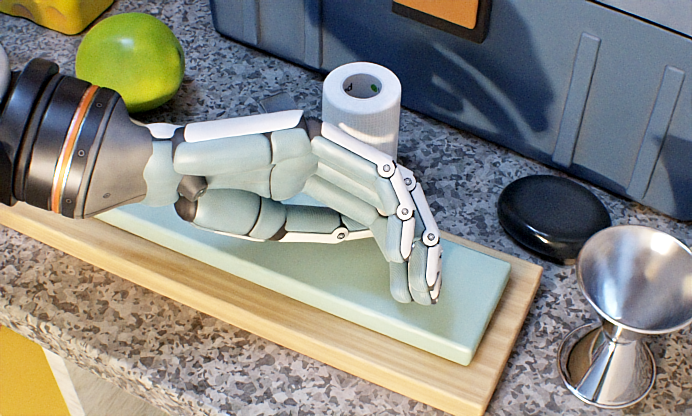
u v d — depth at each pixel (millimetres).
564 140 570
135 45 576
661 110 517
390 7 576
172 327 517
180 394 490
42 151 395
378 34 598
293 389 493
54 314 519
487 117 599
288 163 433
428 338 478
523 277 522
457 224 570
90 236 534
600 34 508
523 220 549
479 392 473
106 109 407
